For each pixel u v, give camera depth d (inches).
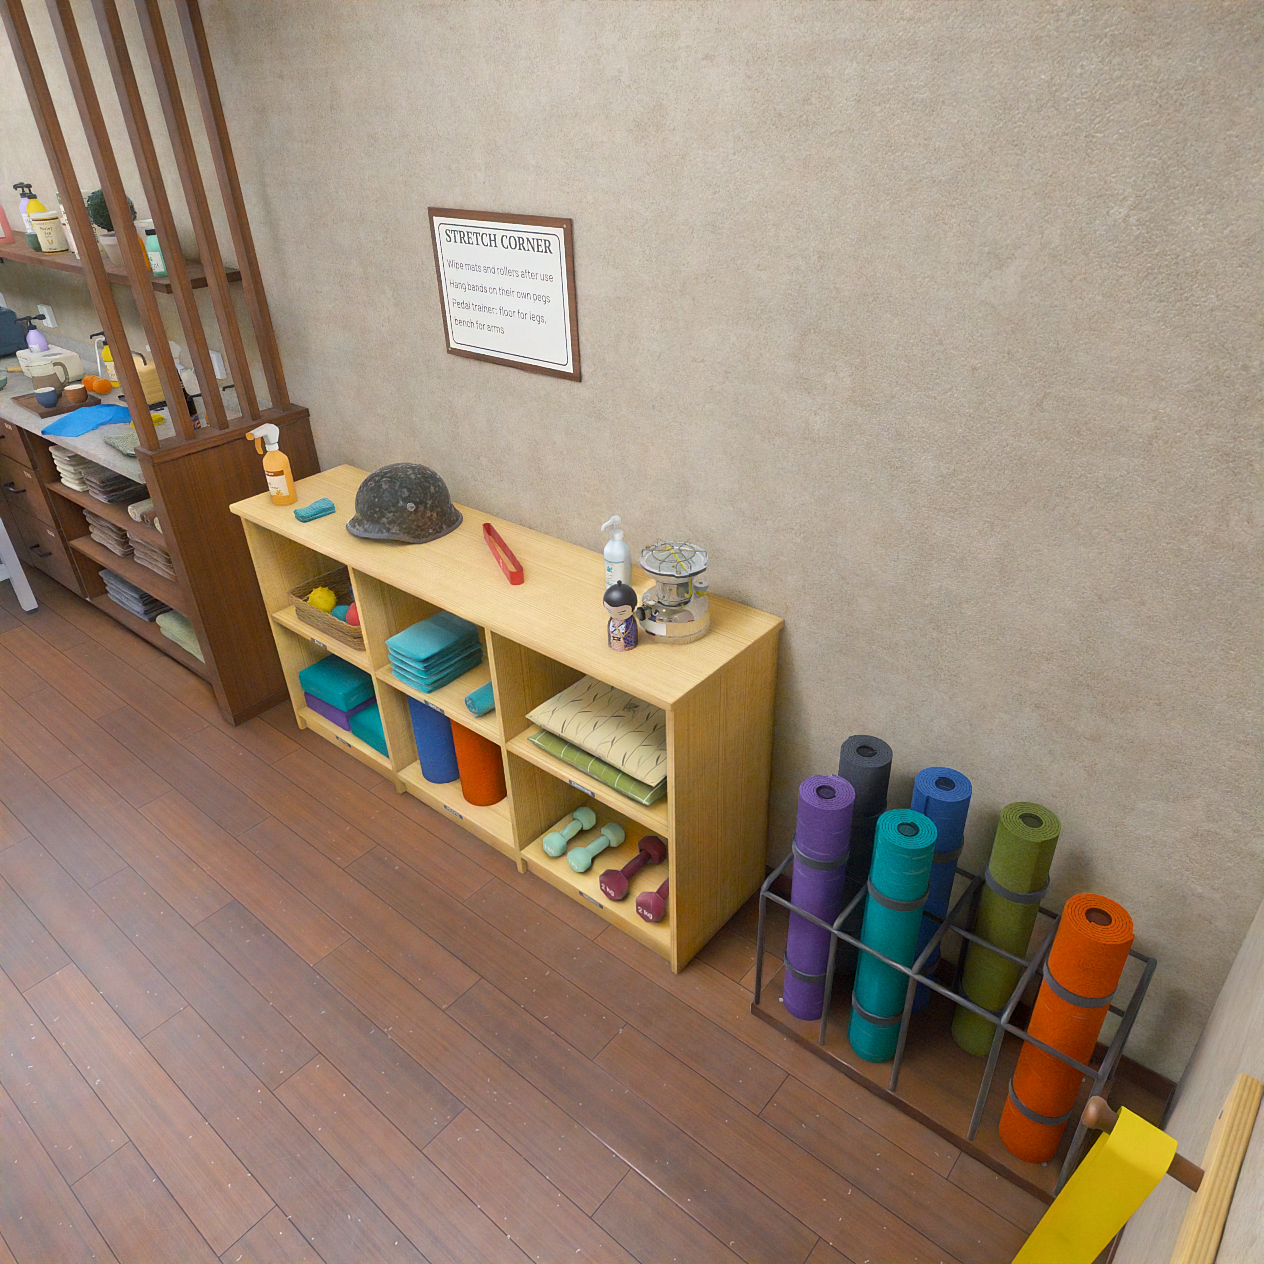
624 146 69.51
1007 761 70.60
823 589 74.99
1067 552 60.80
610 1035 80.96
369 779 111.62
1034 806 66.90
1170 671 59.73
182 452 104.11
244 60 94.10
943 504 65.05
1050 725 66.95
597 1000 84.05
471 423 95.17
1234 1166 23.38
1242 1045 35.92
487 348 88.29
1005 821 65.70
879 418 65.43
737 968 86.50
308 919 93.32
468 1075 78.19
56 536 140.31
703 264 69.41
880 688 75.50
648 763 78.70
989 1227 66.68
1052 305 55.10
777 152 62.04
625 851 95.52
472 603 82.87
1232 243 48.29
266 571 109.21
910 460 65.26
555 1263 65.64
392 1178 71.09
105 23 87.28
